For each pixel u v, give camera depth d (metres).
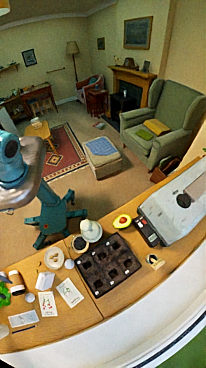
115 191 1.553
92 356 0.226
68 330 0.298
